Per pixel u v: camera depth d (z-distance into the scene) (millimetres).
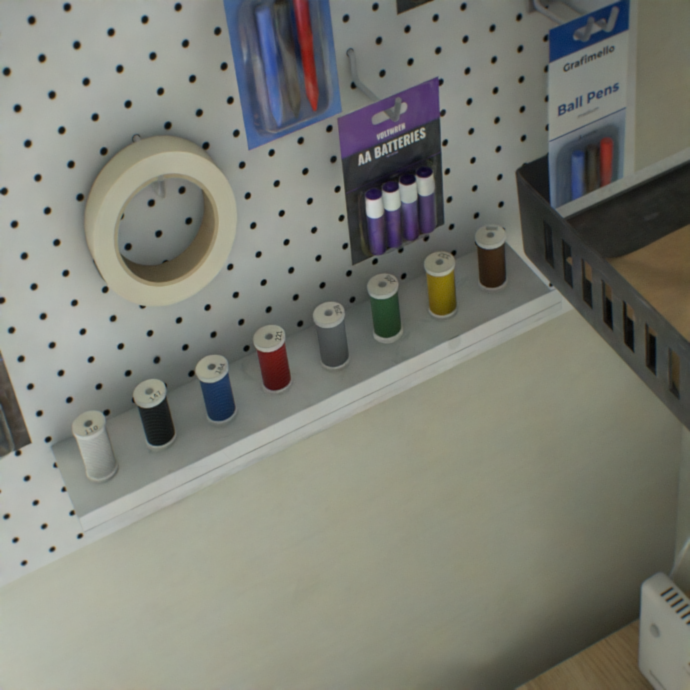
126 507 974
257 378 1062
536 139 1111
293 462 1202
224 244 972
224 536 1209
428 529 1337
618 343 846
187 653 1265
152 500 982
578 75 1012
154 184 921
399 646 1413
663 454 1459
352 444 1225
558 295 1074
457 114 1059
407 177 978
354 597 1337
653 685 1406
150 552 1176
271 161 1000
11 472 1034
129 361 1032
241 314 1060
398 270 1114
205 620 1253
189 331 1045
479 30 1028
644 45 1144
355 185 970
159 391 996
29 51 869
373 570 1330
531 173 913
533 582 1467
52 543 1089
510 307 1082
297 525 1246
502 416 1303
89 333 1002
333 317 1031
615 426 1394
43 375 1002
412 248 1109
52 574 1136
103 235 923
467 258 1136
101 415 986
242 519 1208
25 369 992
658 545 1545
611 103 1044
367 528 1294
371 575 1332
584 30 1076
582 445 1384
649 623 1359
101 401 1039
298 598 1299
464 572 1400
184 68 927
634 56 1115
